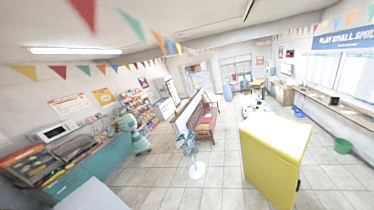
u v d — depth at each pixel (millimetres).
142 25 1337
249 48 5362
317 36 2494
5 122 1707
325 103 2206
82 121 2354
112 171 2610
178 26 1622
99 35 1387
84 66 1238
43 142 1880
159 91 5235
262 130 1402
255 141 1369
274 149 1163
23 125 1846
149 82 4752
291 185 1155
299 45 3169
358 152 1946
